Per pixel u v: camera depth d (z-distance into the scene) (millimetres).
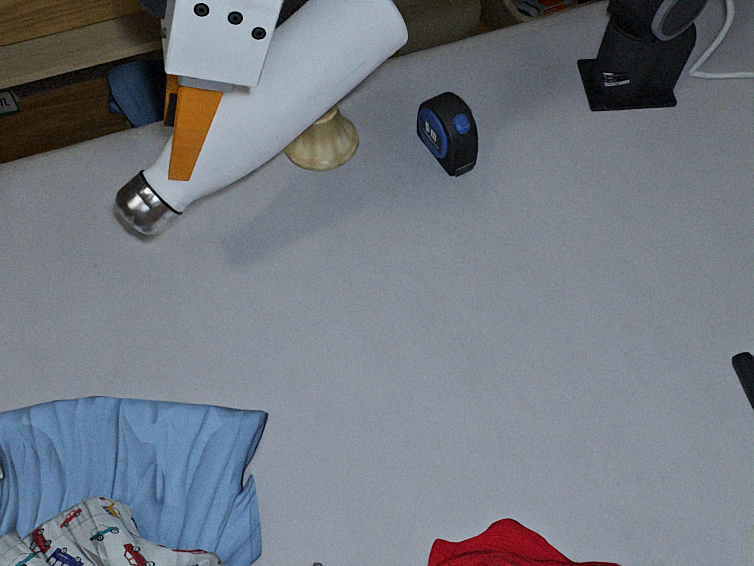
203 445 520
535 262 633
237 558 498
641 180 680
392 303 614
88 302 621
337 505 525
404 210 667
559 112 728
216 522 510
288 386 576
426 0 1340
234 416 533
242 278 631
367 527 516
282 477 537
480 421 557
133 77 1041
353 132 707
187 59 369
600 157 696
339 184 685
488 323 602
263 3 351
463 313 608
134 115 1031
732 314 602
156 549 454
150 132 729
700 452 540
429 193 677
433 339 595
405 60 779
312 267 635
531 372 577
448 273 629
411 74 762
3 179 696
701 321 599
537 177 684
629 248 639
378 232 654
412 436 551
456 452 544
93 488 518
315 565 474
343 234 654
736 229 646
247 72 385
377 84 755
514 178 684
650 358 582
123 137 727
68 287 629
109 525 471
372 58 500
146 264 641
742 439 545
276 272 633
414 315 607
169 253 647
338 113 672
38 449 517
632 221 654
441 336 596
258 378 580
